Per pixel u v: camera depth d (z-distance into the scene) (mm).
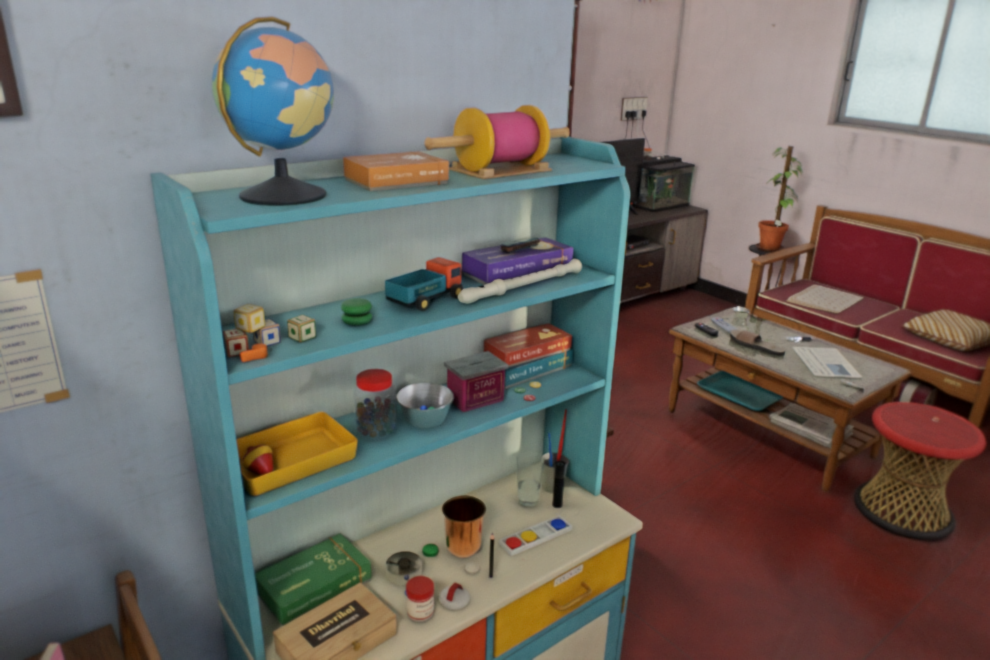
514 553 1583
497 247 1565
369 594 1394
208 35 1111
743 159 4701
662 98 4958
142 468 1269
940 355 3366
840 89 4178
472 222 1526
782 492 2957
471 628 1443
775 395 3416
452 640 1418
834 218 4155
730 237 4911
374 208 1147
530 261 1525
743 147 4682
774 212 4611
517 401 1555
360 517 1598
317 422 1409
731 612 2336
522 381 1634
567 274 1569
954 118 3760
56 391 1137
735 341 3253
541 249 1561
